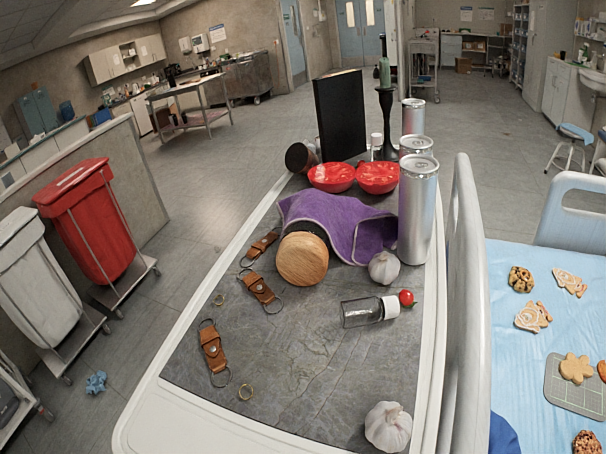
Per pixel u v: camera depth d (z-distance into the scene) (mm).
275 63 5837
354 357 362
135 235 2286
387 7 4201
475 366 318
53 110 3949
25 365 1384
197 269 2022
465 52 6569
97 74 4730
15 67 3317
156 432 308
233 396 341
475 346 337
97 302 1896
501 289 722
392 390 319
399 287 438
